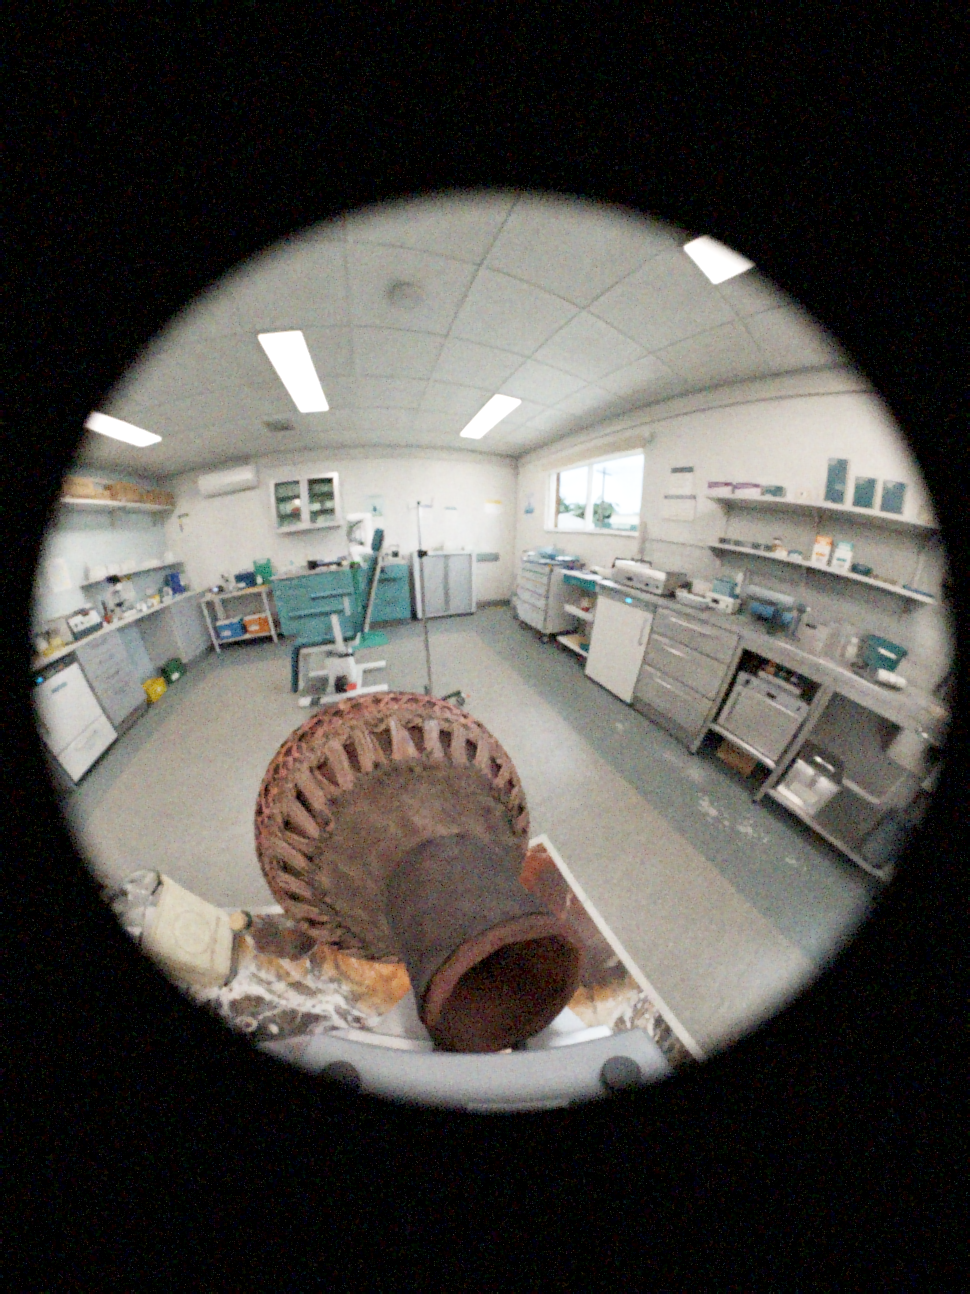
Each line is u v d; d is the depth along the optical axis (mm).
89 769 621
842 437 511
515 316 838
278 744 1379
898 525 376
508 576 4506
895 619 505
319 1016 95
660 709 1602
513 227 309
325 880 73
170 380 548
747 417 955
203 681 1923
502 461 3624
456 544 3747
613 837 972
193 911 103
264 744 1354
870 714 640
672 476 1638
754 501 1031
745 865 691
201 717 1450
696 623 1292
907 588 376
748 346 581
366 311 702
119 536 1224
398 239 328
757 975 292
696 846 848
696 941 489
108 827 451
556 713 1858
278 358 841
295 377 1088
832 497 616
